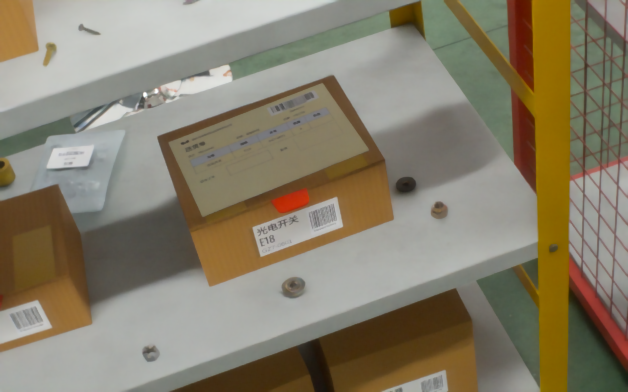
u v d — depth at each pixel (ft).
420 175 4.361
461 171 4.337
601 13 4.401
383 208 4.145
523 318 5.877
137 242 4.363
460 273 3.978
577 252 5.591
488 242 4.033
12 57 3.101
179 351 3.908
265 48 3.067
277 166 4.045
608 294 5.523
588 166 6.640
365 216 4.141
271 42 3.060
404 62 4.924
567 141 3.683
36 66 3.054
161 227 4.403
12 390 3.908
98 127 4.969
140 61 2.980
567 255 4.089
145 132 4.880
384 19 8.158
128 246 4.356
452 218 4.156
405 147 4.500
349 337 4.572
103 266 4.297
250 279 4.107
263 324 3.933
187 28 3.059
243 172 4.054
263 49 3.067
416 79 4.818
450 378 4.759
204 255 3.995
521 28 5.278
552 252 4.049
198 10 3.118
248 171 4.053
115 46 3.057
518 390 5.081
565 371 4.604
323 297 3.977
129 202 4.550
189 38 3.020
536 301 4.658
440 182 4.312
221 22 3.051
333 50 5.086
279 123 4.228
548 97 3.520
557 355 4.506
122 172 4.702
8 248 4.027
